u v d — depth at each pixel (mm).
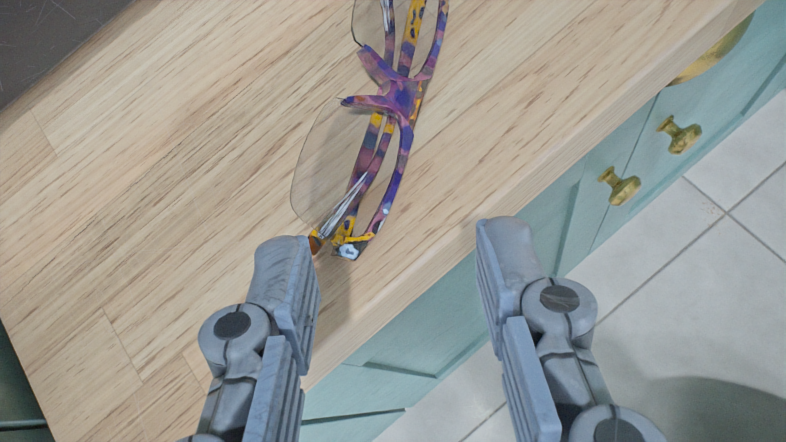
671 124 515
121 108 279
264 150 252
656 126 512
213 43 277
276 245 137
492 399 1050
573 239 698
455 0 251
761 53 620
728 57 528
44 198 273
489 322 135
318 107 252
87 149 276
